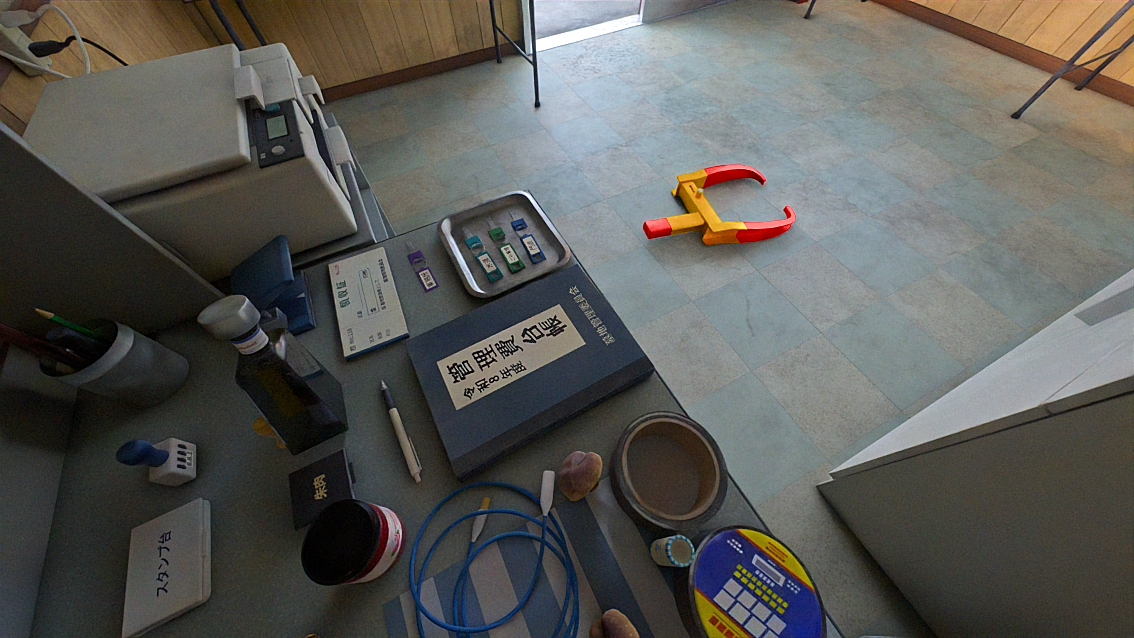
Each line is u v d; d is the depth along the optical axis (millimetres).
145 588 374
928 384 1205
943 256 1481
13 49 633
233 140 515
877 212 1617
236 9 1754
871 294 1393
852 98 2088
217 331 342
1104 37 1985
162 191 492
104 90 595
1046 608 647
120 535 413
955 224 1570
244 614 374
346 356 516
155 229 499
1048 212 1595
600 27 2625
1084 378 547
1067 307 1345
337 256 624
